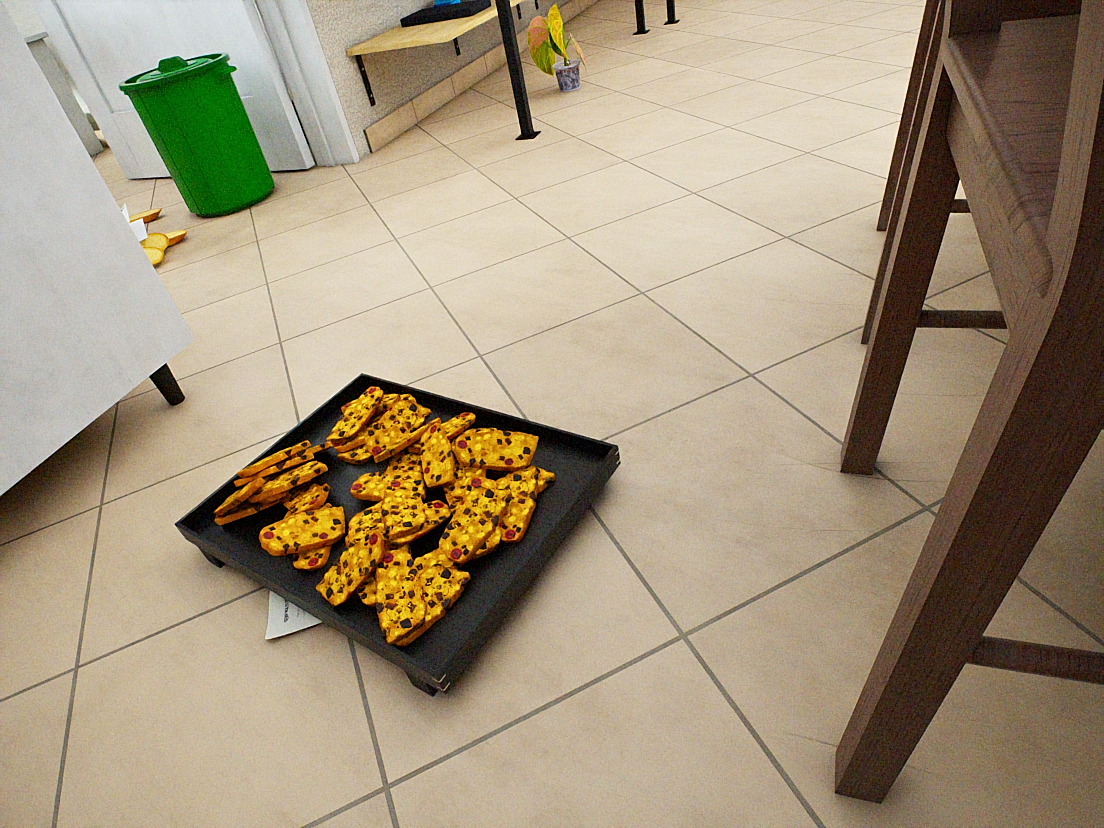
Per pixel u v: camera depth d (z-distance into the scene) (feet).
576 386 3.340
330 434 3.039
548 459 2.771
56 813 2.093
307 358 4.043
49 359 3.046
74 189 3.065
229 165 6.262
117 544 3.045
